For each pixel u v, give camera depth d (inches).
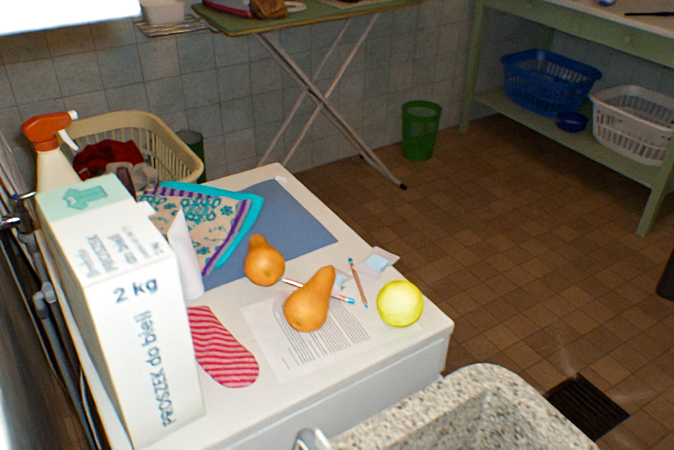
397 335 35.07
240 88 100.52
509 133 132.69
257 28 79.09
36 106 84.12
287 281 36.74
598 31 96.42
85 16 15.90
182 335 26.49
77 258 23.65
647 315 85.01
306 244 42.02
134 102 91.65
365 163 120.11
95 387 31.55
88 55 84.51
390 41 113.09
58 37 81.21
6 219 46.82
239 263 40.34
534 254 96.31
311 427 33.17
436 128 117.83
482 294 88.05
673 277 85.39
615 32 93.96
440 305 85.90
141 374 26.16
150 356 25.96
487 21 118.32
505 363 77.06
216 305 36.93
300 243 42.08
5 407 26.82
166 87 93.26
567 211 106.97
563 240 99.64
